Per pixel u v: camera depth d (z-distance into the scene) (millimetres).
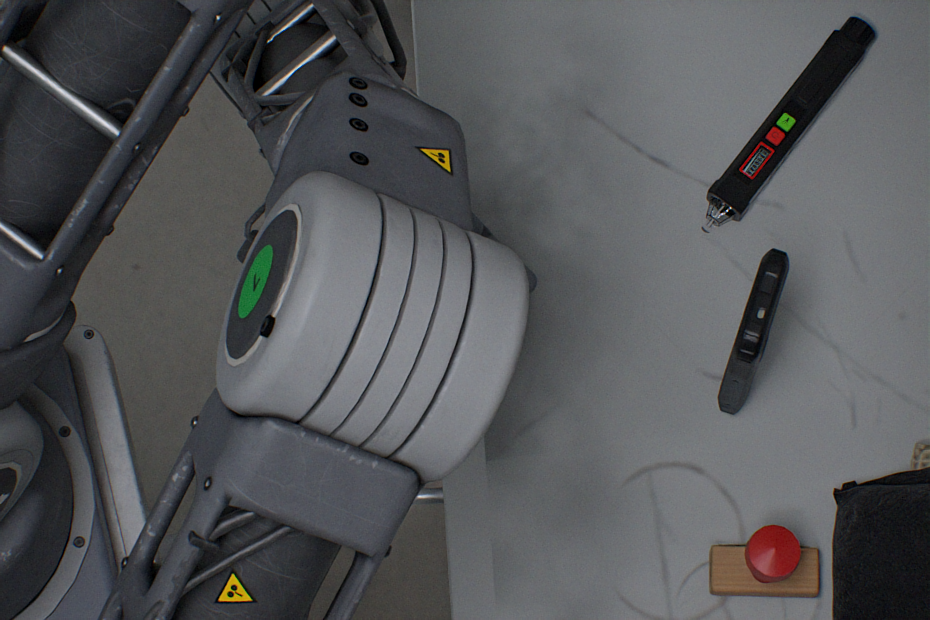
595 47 1636
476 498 1557
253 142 2577
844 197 1608
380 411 1037
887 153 1616
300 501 1055
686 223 1604
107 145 1153
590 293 1592
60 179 1154
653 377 1577
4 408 1242
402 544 2466
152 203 2560
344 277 1020
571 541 1550
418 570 2459
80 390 1470
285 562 1077
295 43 1273
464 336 1037
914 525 1500
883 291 1591
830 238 1601
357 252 1025
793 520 1553
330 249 1021
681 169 1613
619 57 1634
